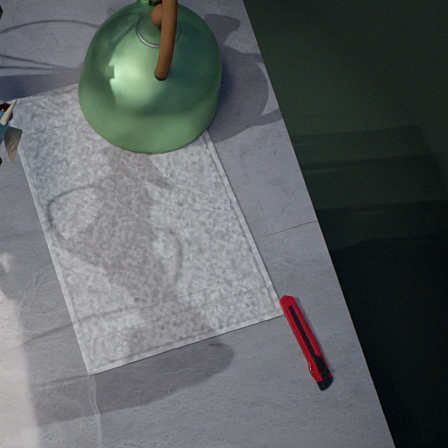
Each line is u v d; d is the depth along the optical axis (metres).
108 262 0.713
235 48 0.808
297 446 0.652
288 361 0.680
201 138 0.762
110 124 0.727
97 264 0.713
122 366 0.680
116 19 0.683
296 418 0.661
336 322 0.693
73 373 0.678
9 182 0.751
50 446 0.654
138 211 0.733
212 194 0.739
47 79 0.796
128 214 0.731
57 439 0.656
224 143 0.765
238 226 0.726
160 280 0.706
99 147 0.760
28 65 0.803
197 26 0.673
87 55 0.714
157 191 0.741
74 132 0.767
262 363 0.679
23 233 0.730
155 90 0.665
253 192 0.744
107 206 0.735
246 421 0.660
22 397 0.670
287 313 0.686
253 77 0.794
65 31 0.819
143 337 0.685
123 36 0.664
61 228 0.727
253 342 0.687
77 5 0.832
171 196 0.738
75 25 0.822
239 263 0.711
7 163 0.759
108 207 0.734
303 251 0.720
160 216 0.731
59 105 0.779
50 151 0.759
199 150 0.757
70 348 0.687
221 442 0.654
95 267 0.712
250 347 0.685
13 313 0.700
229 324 0.689
